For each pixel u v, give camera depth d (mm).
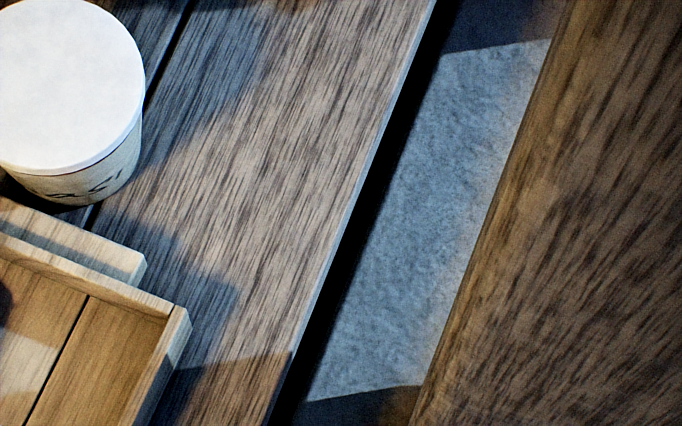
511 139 1042
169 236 848
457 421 535
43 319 822
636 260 315
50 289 828
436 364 494
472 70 1061
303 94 879
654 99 244
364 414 973
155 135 870
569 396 442
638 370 390
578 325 373
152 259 843
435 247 1013
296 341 833
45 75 773
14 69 774
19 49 778
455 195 1027
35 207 854
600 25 231
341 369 983
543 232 321
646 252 309
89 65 775
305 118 874
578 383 424
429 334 992
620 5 222
